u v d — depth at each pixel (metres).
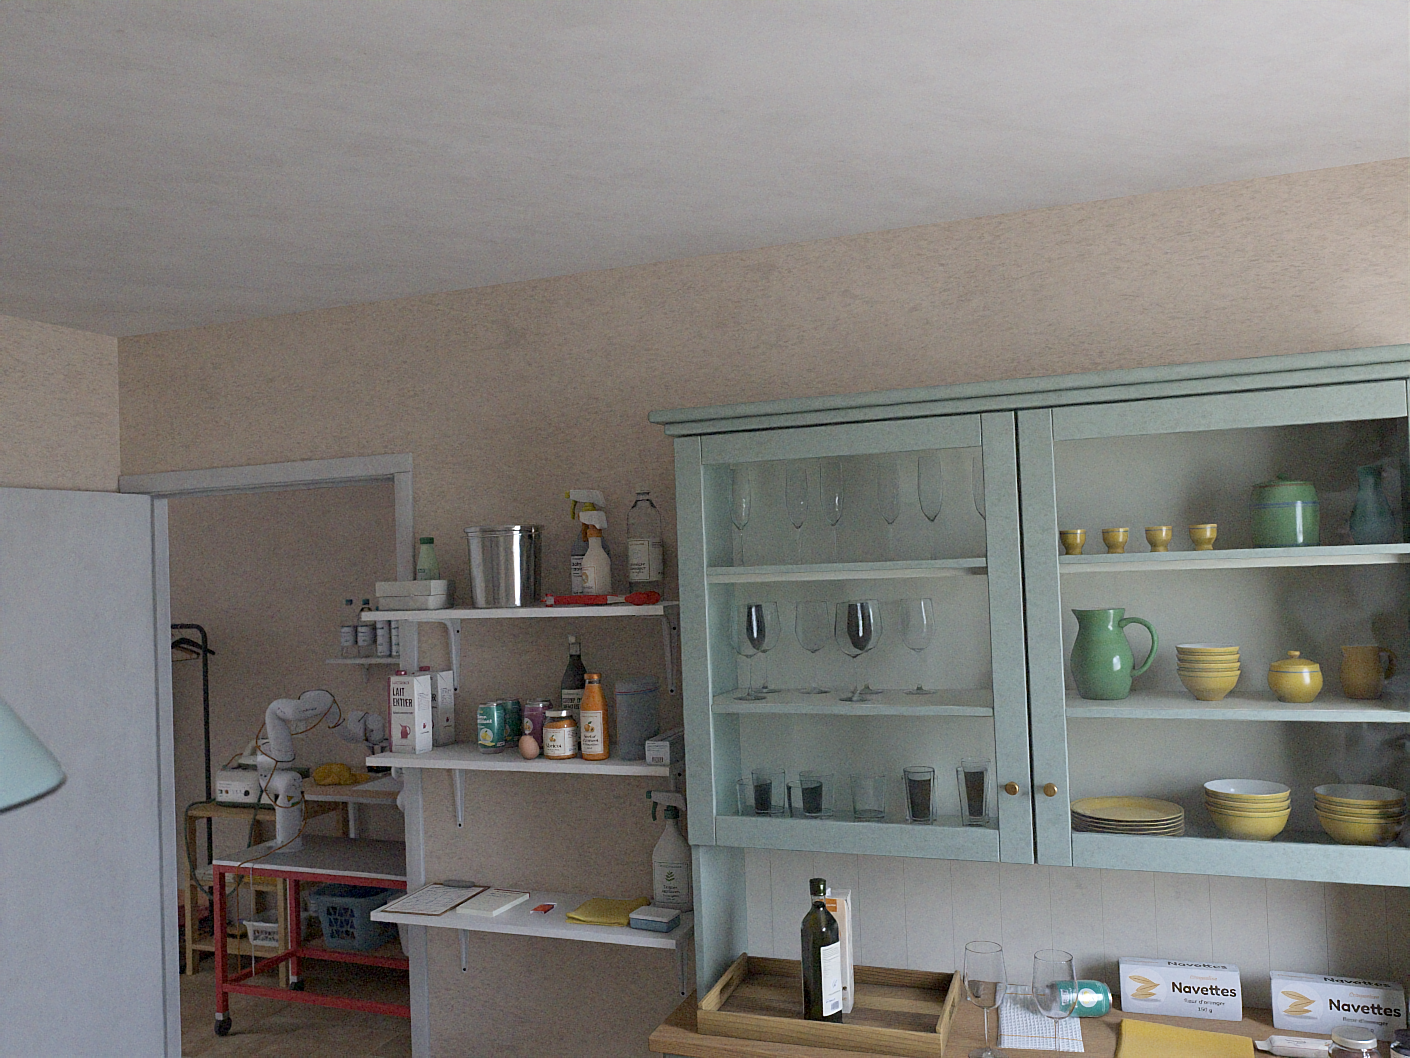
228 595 5.658
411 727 2.678
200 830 5.706
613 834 2.698
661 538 2.601
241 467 3.095
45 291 2.735
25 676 2.827
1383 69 1.722
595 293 2.731
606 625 2.711
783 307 2.561
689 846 2.574
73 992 2.918
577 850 2.732
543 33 1.505
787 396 2.555
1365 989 2.033
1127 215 2.301
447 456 2.876
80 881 2.953
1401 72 1.736
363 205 2.182
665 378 2.663
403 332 2.928
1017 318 2.377
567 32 1.505
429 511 2.893
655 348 2.673
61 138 1.799
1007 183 2.194
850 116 1.829
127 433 3.264
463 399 2.861
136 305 2.907
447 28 1.481
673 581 2.650
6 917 2.749
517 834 2.791
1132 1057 1.981
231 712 5.643
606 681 2.709
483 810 2.827
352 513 5.394
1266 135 1.986
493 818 2.816
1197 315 2.253
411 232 2.368
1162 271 2.277
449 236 2.407
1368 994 2.031
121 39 1.478
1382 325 2.138
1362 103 1.855
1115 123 1.903
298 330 3.048
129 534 3.153
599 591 2.537
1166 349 2.272
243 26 1.455
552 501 2.767
